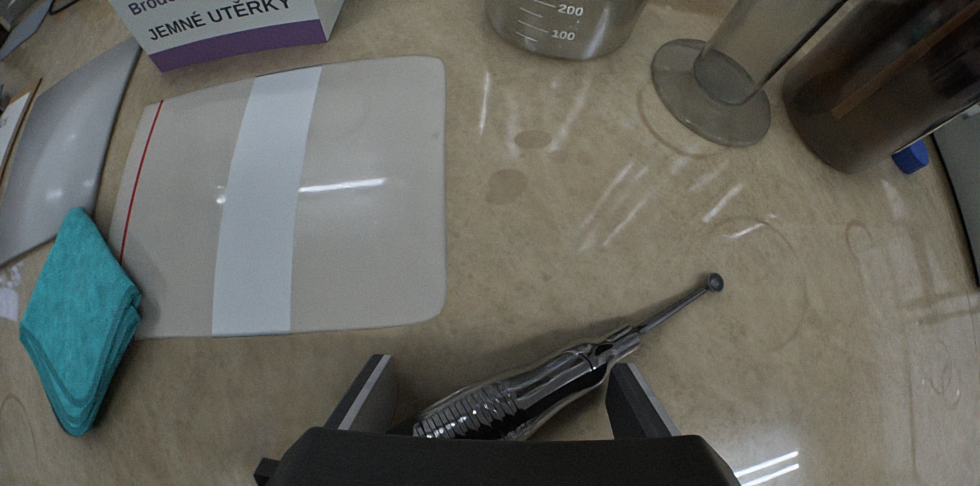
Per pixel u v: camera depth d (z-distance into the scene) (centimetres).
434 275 16.3
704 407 17.8
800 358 19.7
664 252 19.0
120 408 10.8
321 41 17.1
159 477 10.9
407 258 16.2
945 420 22.2
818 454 18.8
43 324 8.5
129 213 12.7
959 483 21.7
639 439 8.8
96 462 9.5
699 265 19.3
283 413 13.5
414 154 17.2
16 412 7.2
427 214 16.8
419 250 16.4
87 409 9.2
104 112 12.2
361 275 15.6
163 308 12.7
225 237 14.2
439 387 15.4
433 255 16.5
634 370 14.7
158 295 12.7
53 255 9.1
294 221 15.2
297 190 15.5
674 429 11.0
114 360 10.4
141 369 11.7
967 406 23.4
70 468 8.6
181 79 14.7
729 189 20.8
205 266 13.7
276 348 14.0
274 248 14.7
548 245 17.7
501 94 18.9
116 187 12.6
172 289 13.0
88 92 11.8
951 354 23.8
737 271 19.8
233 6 12.6
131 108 13.4
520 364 16.4
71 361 9.1
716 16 24.6
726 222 20.3
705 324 18.7
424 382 15.3
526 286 17.1
